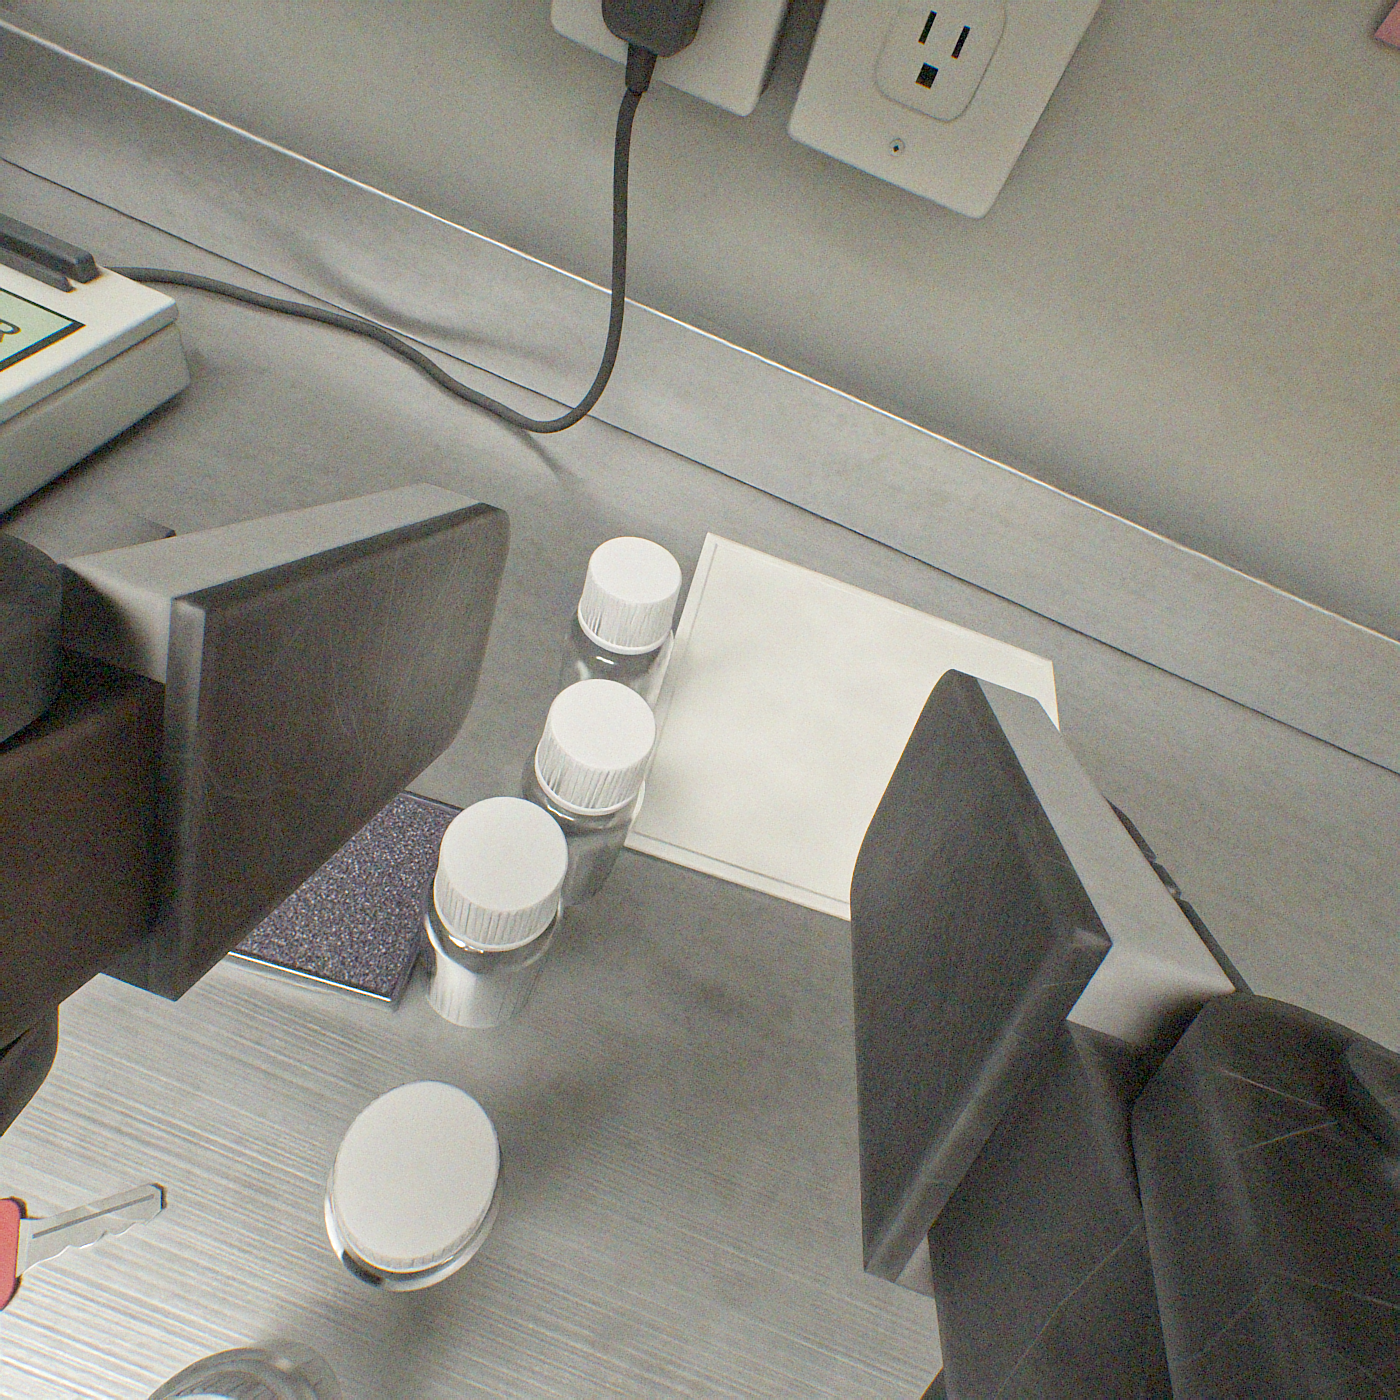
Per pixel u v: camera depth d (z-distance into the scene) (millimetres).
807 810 319
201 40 386
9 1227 190
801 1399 213
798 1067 263
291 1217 206
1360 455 366
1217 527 409
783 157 349
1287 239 318
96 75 379
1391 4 268
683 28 280
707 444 425
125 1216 196
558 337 406
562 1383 201
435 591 57
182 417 356
